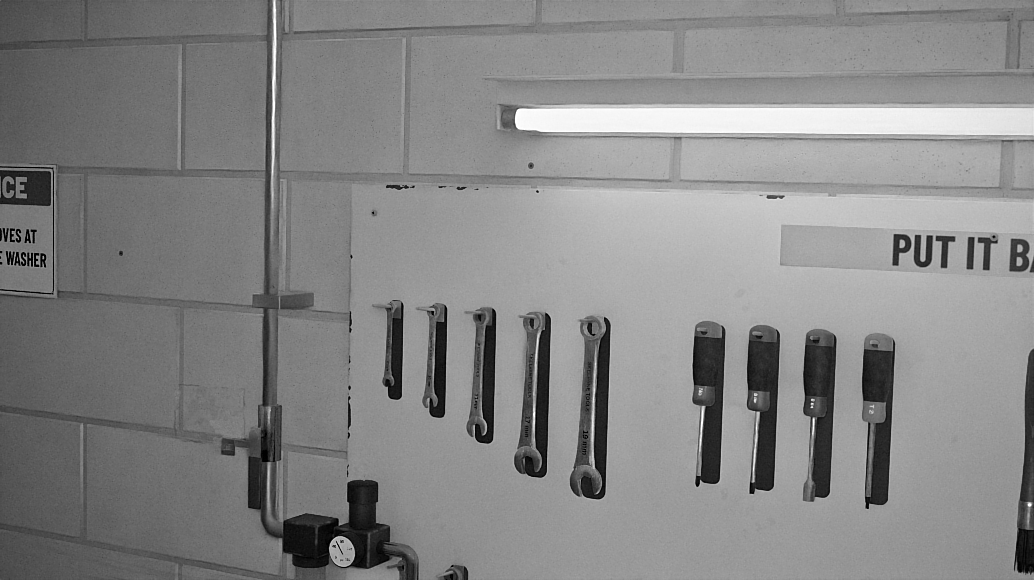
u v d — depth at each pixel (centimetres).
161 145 218.9
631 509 182.7
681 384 178.5
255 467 200.1
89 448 229.5
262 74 209.2
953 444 163.3
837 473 169.8
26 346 234.9
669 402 179.4
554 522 188.0
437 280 194.4
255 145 210.5
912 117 156.0
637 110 171.6
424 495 197.3
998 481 161.1
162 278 220.4
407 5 196.7
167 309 220.2
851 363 168.3
